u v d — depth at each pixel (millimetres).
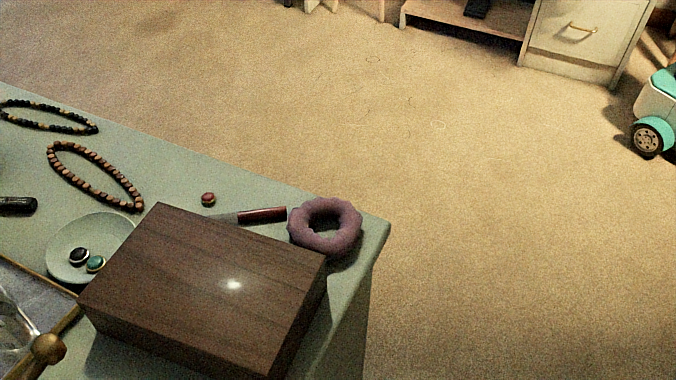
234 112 1959
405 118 1944
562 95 2043
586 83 2095
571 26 1925
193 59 2183
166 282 505
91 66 2144
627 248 1558
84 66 2144
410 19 2402
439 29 2352
